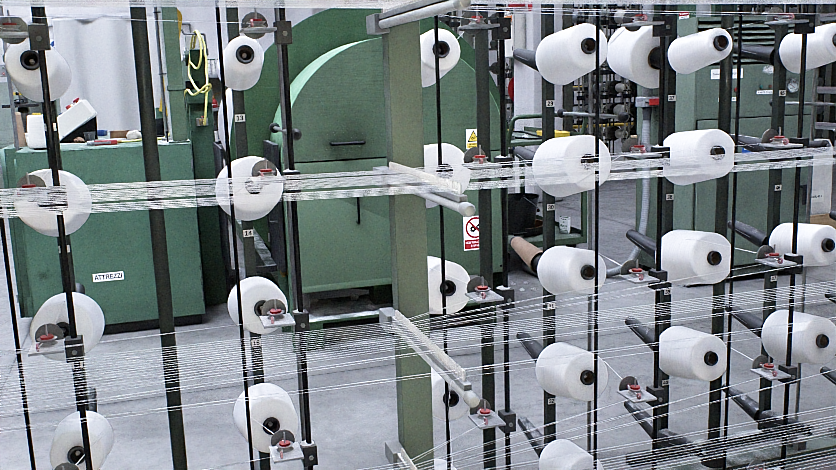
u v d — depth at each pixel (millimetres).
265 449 1829
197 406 3144
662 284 1788
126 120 7198
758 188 4587
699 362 2151
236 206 1725
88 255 3973
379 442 2778
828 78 6575
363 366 3521
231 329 4120
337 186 3655
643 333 2421
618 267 4840
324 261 3694
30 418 3080
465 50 4126
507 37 1589
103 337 4059
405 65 1458
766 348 2378
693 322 3968
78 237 3946
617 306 4285
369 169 3686
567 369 2043
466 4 1050
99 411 3126
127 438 2876
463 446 2725
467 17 1616
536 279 4909
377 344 3808
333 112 3598
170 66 3976
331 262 3704
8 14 1353
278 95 3890
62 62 1638
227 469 2619
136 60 1808
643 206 4766
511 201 5157
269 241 3952
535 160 2066
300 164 3590
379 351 3709
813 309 4108
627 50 2258
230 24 1853
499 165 1615
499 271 3959
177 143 4031
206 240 4533
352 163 3658
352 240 3717
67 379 3485
